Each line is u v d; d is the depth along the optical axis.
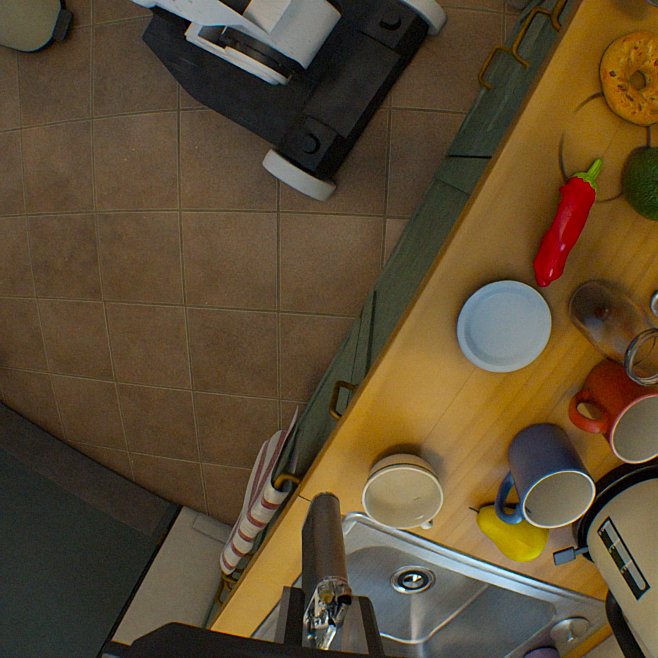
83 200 1.413
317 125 1.064
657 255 0.432
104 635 1.199
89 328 1.580
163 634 0.108
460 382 0.510
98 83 1.269
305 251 1.396
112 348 1.596
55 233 1.466
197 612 1.429
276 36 0.578
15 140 1.359
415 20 0.950
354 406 0.537
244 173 1.332
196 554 1.644
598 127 0.397
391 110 1.225
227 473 1.729
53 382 1.691
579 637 0.651
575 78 0.383
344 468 0.568
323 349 1.501
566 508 0.469
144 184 1.374
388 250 1.366
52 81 1.276
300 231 1.376
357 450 0.557
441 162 1.148
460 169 0.825
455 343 0.495
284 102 1.091
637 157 0.368
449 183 0.873
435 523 0.585
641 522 0.451
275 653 0.109
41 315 1.588
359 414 0.539
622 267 0.443
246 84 1.083
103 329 1.574
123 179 1.375
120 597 1.341
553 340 0.481
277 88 1.080
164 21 1.020
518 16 1.079
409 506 0.545
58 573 1.295
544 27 0.669
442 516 0.580
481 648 0.754
